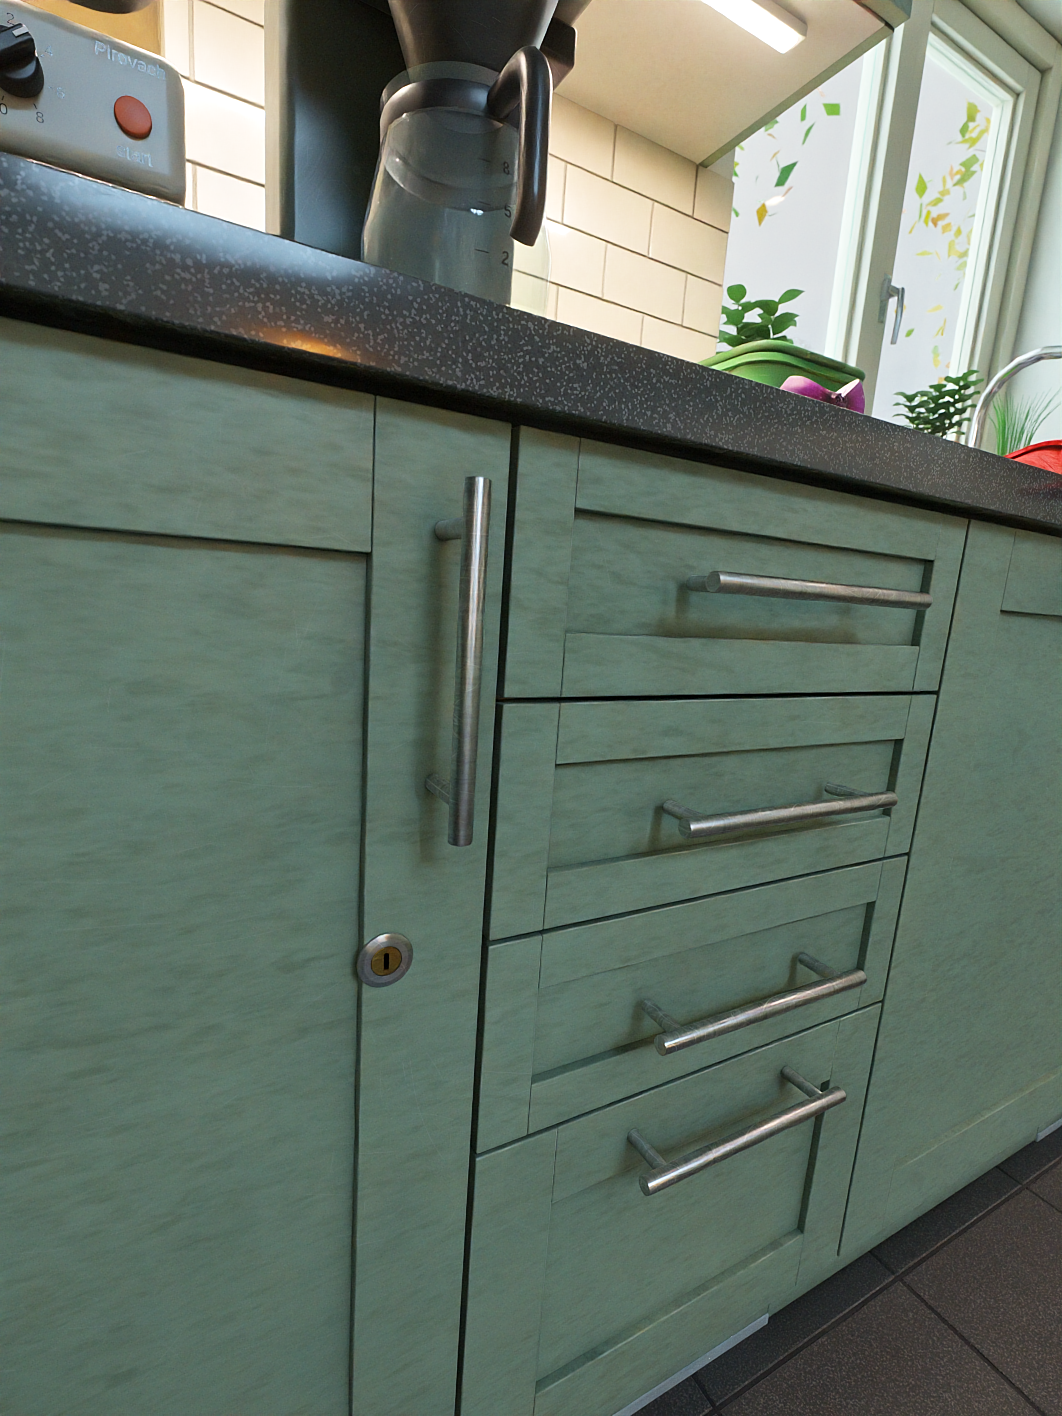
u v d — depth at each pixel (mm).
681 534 410
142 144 411
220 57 720
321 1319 392
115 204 230
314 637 316
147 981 309
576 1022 445
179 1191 336
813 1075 582
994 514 535
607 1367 519
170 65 413
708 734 442
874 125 1438
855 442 428
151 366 259
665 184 1003
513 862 386
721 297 1091
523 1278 455
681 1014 494
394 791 342
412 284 281
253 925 328
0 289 223
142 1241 331
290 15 479
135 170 413
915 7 1394
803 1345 729
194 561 286
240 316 253
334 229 517
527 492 346
